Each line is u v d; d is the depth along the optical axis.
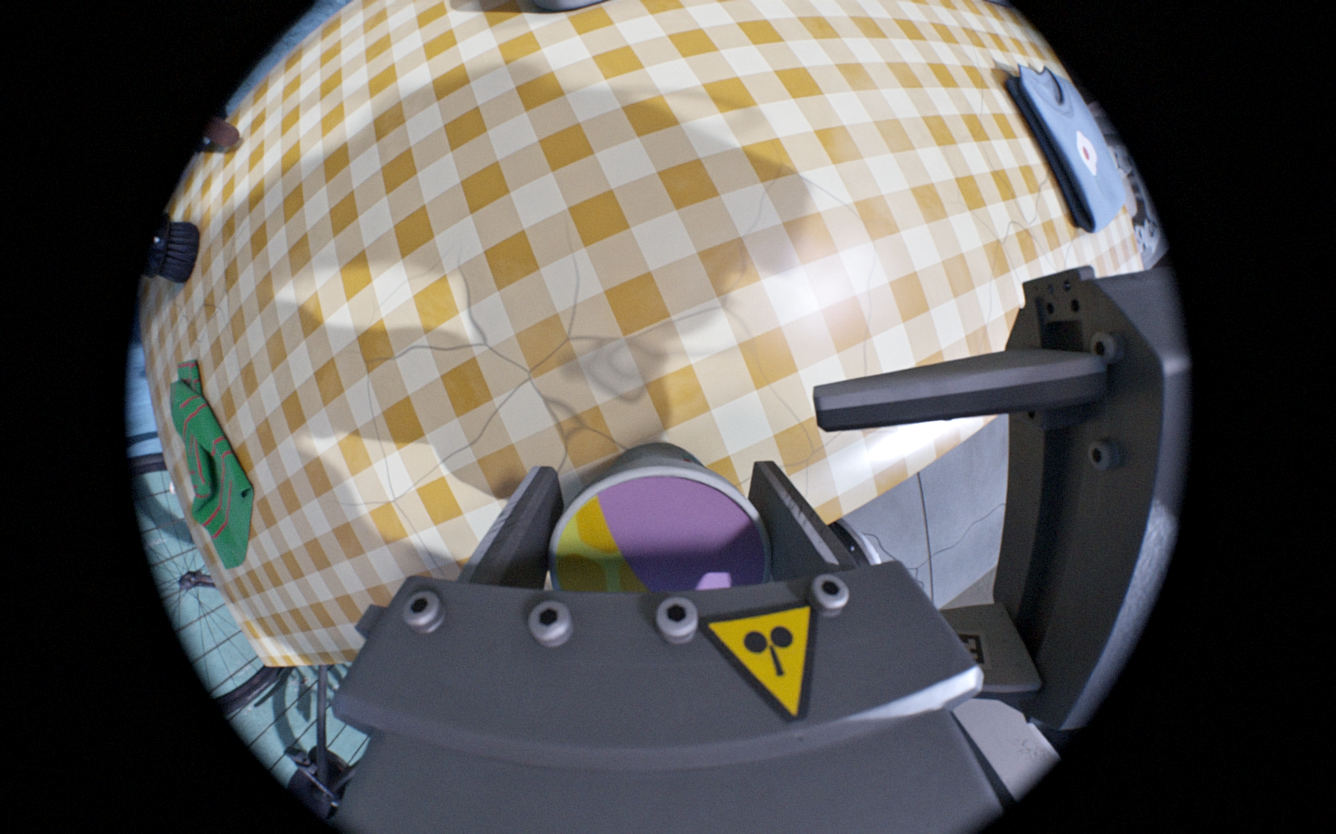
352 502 0.150
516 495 0.086
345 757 0.537
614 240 0.139
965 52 0.122
